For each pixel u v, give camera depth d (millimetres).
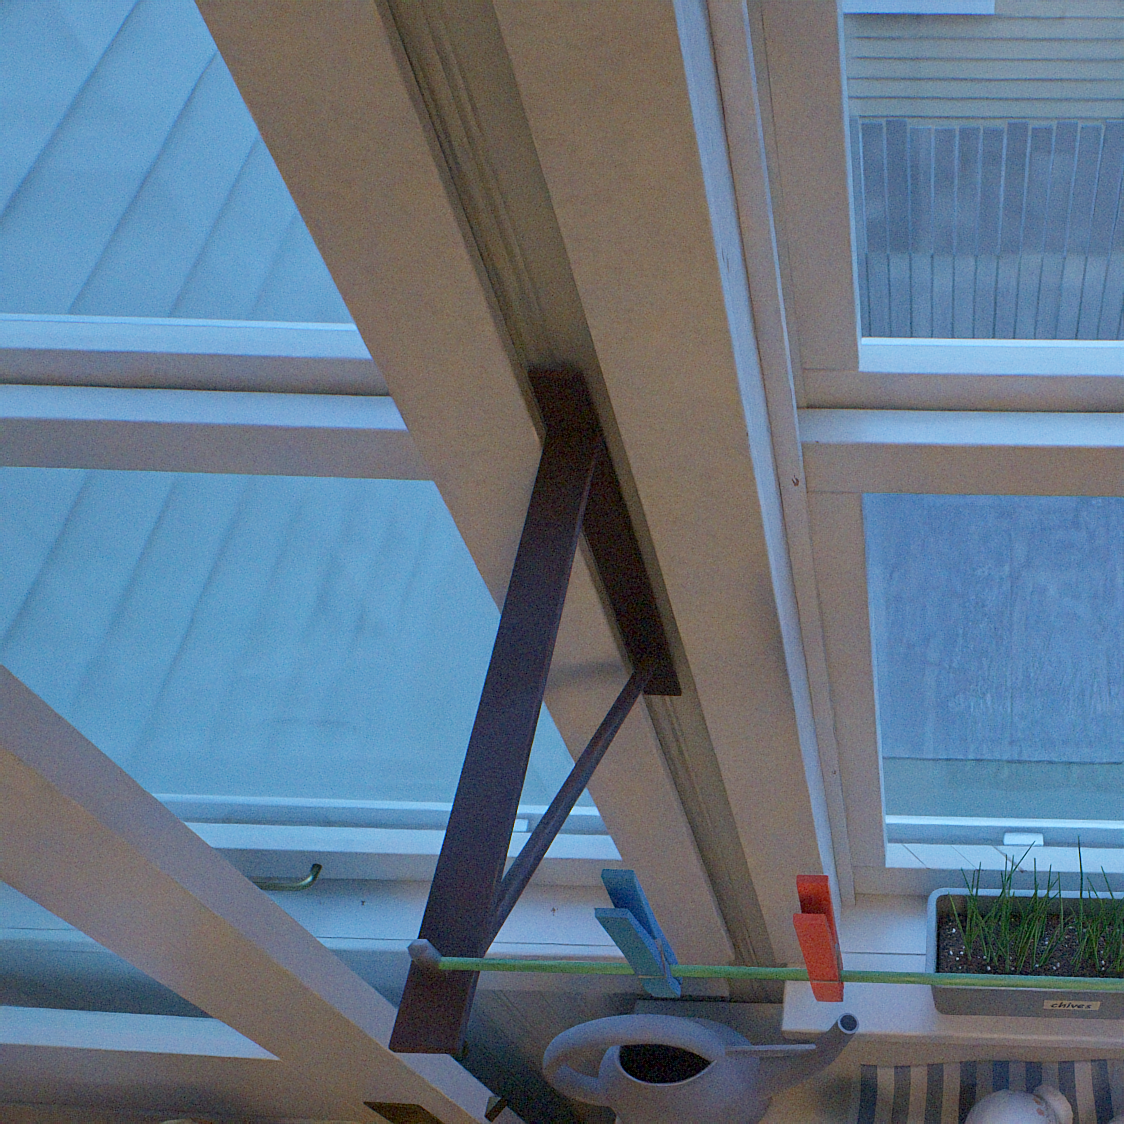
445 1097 961
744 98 441
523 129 409
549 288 461
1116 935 911
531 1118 1548
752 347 520
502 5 364
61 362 610
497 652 444
